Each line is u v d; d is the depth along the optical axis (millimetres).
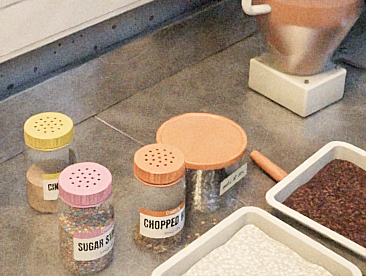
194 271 931
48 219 1038
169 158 960
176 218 971
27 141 1010
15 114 1129
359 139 1219
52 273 953
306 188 1071
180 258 920
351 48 1463
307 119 1265
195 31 1383
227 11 1436
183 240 1009
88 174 931
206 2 1410
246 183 1115
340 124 1255
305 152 1185
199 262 944
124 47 1257
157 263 972
